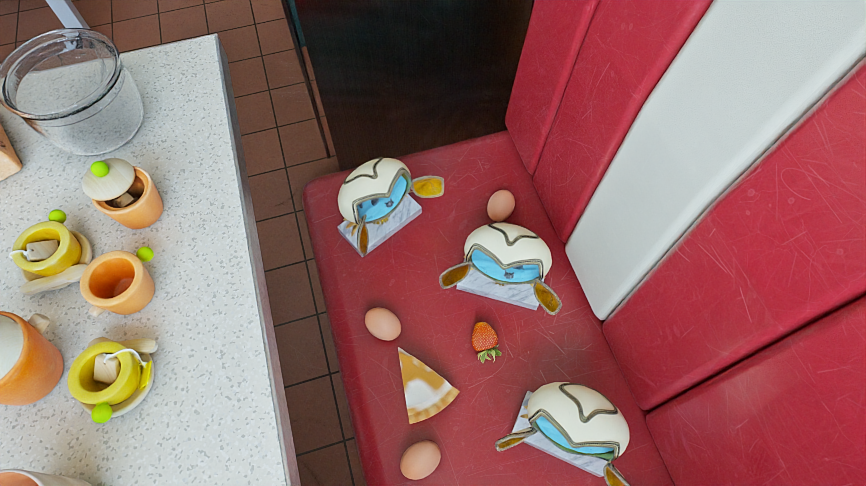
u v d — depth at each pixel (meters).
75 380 0.465
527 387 0.788
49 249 0.535
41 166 0.616
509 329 0.829
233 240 0.569
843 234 0.410
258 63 1.734
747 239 0.491
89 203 0.592
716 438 0.597
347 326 0.836
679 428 0.663
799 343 0.460
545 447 0.731
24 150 0.627
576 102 0.725
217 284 0.545
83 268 0.537
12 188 0.603
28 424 0.483
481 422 0.766
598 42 0.644
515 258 0.739
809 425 0.468
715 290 0.545
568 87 0.736
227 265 0.555
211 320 0.527
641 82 0.587
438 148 0.999
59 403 0.492
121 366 0.470
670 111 0.554
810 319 0.457
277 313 1.335
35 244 0.531
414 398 0.744
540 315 0.839
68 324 0.527
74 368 0.470
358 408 0.782
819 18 0.400
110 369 0.474
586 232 0.780
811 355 0.451
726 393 0.564
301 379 1.258
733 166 0.496
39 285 0.526
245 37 1.790
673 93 0.546
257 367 0.505
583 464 0.721
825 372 0.442
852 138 0.392
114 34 1.804
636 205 0.644
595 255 0.770
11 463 0.468
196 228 0.576
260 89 1.681
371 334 0.828
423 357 0.810
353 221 0.817
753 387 0.524
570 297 0.853
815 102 0.425
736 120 0.481
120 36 1.799
